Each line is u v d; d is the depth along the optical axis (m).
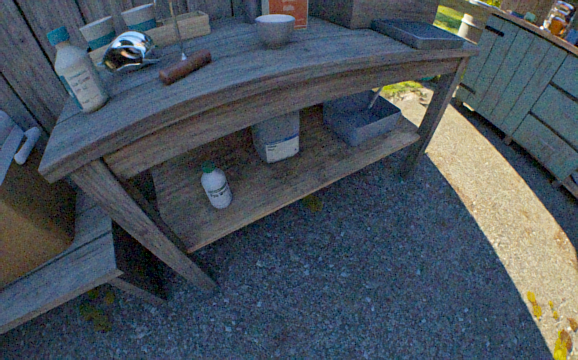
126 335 0.649
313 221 0.995
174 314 0.725
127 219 0.371
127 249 0.636
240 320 0.738
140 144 0.306
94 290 0.726
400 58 0.442
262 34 0.361
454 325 0.716
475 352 0.647
